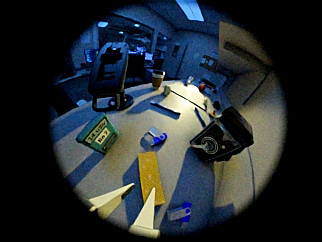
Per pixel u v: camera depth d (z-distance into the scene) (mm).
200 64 2267
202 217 61
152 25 1240
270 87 102
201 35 1565
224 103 530
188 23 1232
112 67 107
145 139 168
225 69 613
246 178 71
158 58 1597
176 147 175
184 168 140
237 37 104
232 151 93
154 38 1670
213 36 1371
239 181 80
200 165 152
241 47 136
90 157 91
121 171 102
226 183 105
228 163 149
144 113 228
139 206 67
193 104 372
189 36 1809
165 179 115
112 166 101
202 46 1816
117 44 107
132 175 104
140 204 70
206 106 405
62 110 156
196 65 2393
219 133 110
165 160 145
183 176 127
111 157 112
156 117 230
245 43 103
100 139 87
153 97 310
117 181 86
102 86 87
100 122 81
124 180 92
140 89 334
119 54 107
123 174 99
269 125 85
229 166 138
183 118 264
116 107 105
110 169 96
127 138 155
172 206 78
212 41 1505
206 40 1596
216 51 1646
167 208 74
